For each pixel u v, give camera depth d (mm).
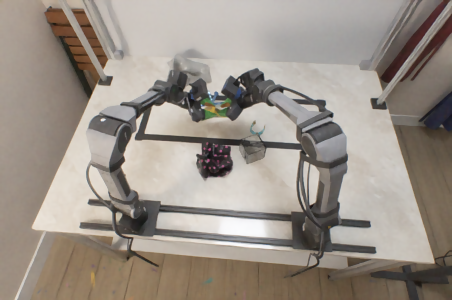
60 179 1019
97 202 950
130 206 751
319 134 588
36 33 1517
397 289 1582
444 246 1701
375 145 1070
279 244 861
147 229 887
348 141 1082
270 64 1326
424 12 1402
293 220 893
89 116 1177
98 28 1212
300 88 1238
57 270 1672
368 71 1287
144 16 1182
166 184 999
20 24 1405
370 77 1266
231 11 1127
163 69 1323
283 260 1460
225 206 950
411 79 1741
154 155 1066
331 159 590
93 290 1610
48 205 966
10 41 1352
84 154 1075
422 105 1999
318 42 1221
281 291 1588
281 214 911
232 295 1582
